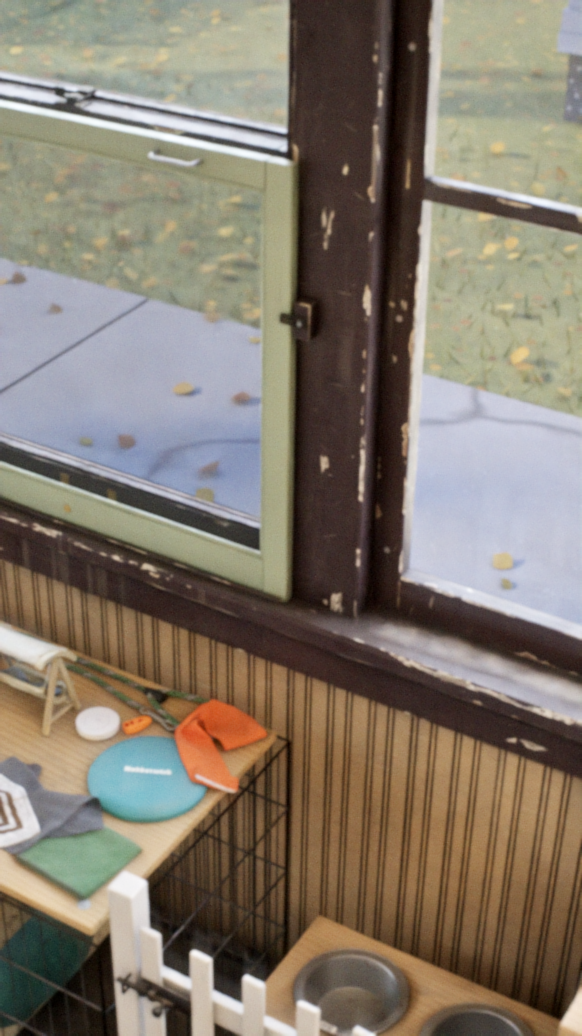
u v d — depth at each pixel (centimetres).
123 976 246.6
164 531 282.9
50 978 307.5
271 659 284.2
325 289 243.3
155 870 335.2
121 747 279.3
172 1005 240.8
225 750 282.3
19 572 313.3
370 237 234.7
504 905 284.6
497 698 254.8
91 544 290.1
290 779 299.2
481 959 294.5
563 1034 211.1
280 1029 234.5
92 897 252.0
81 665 302.5
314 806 299.1
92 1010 314.3
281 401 255.0
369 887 301.6
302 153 234.0
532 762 265.3
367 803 291.1
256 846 313.6
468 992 282.0
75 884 252.7
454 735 271.9
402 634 267.7
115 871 256.0
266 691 291.9
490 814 276.0
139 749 278.8
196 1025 242.5
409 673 262.4
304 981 283.8
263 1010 232.4
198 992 238.0
